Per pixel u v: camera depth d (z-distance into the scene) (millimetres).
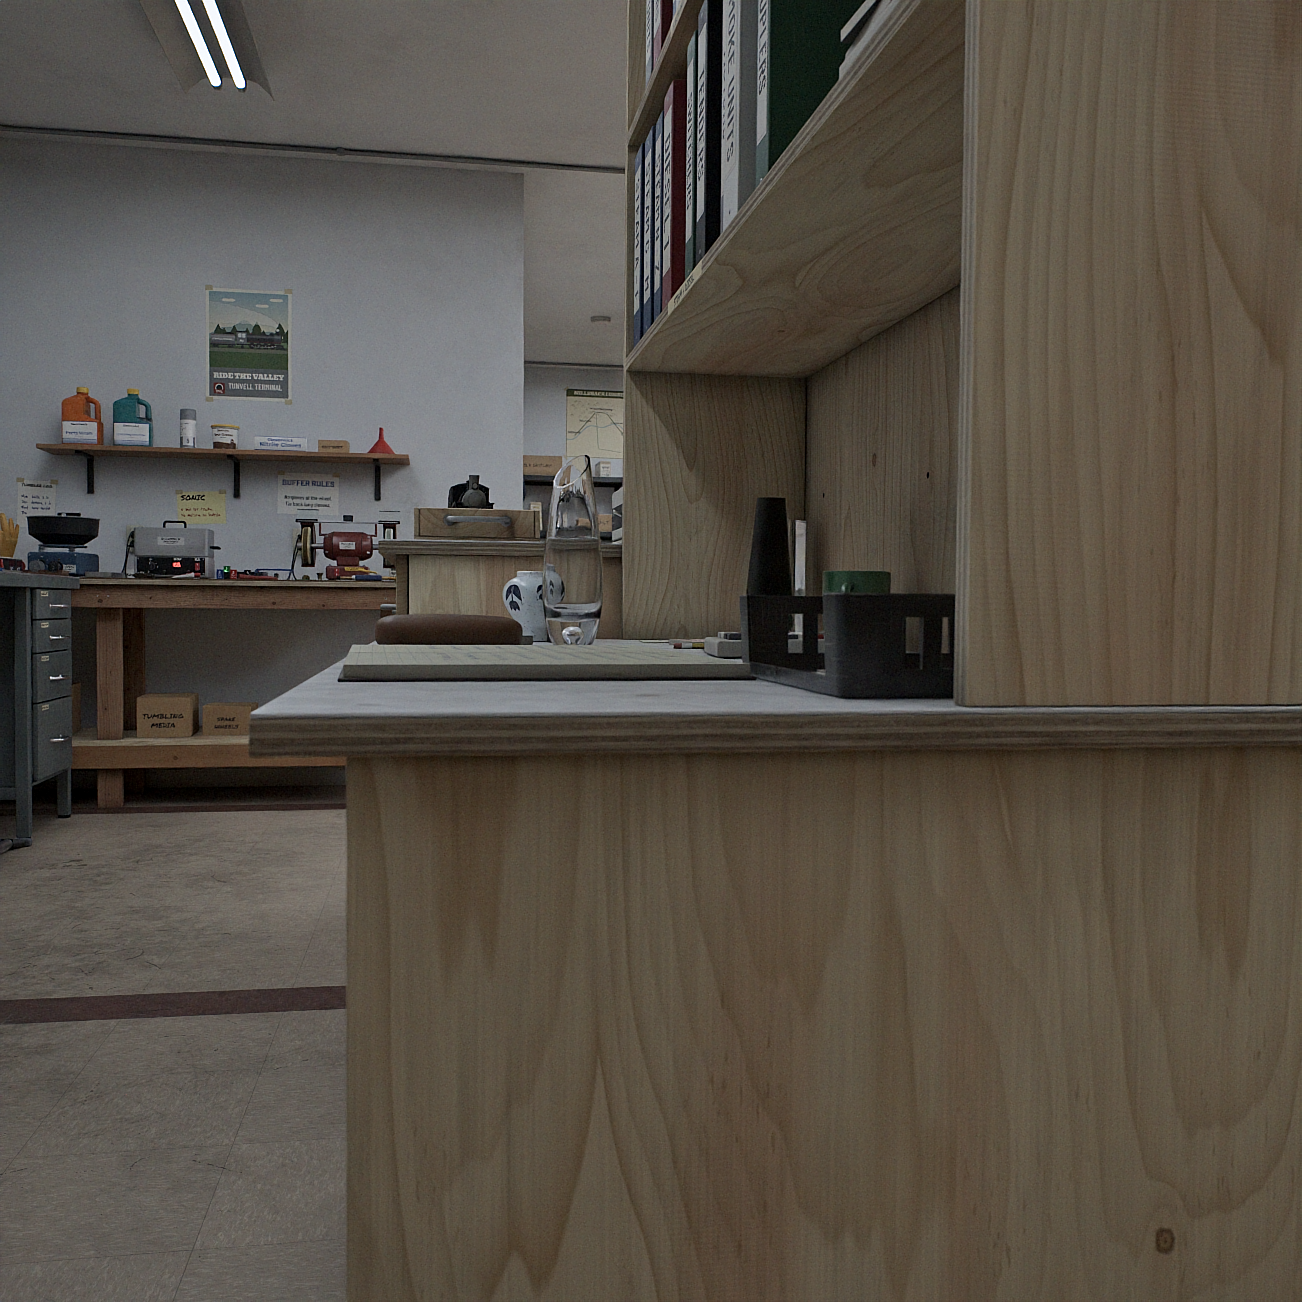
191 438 5181
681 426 1898
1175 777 691
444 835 623
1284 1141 712
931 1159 675
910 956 668
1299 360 686
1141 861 690
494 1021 631
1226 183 675
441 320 5487
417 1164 627
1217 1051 702
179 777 5354
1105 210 663
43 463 5227
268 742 595
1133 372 669
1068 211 660
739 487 1917
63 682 4455
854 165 997
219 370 5332
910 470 1507
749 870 651
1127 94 663
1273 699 691
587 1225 643
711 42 1347
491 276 5517
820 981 660
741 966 652
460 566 1882
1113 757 684
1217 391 678
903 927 667
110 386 5261
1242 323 679
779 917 655
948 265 1285
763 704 672
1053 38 655
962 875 672
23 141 5168
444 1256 631
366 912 618
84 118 4941
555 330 8687
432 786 621
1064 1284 691
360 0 3952
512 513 1966
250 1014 2421
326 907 3276
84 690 5288
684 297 1430
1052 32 654
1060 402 663
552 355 9561
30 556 4778
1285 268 683
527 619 1725
